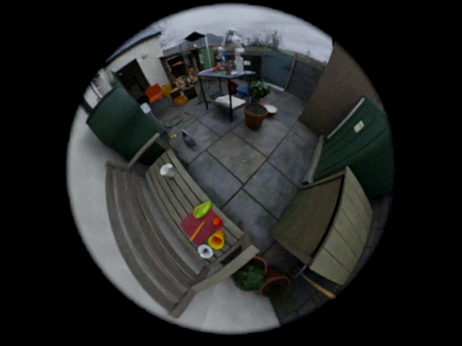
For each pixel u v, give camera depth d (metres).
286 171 1.074
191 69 2.137
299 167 1.085
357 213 0.209
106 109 0.183
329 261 0.154
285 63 1.311
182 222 0.523
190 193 0.606
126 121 0.373
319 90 0.748
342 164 0.462
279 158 1.149
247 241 0.379
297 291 0.257
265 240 0.784
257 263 0.519
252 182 1.046
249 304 0.247
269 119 1.464
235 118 1.488
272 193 0.982
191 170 1.139
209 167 1.143
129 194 0.393
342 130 0.611
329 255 0.171
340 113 0.697
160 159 0.735
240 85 2.200
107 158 0.364
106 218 0.171
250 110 1.166
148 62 1.003
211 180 1.077
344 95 0.455
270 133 1.325
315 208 0.492
